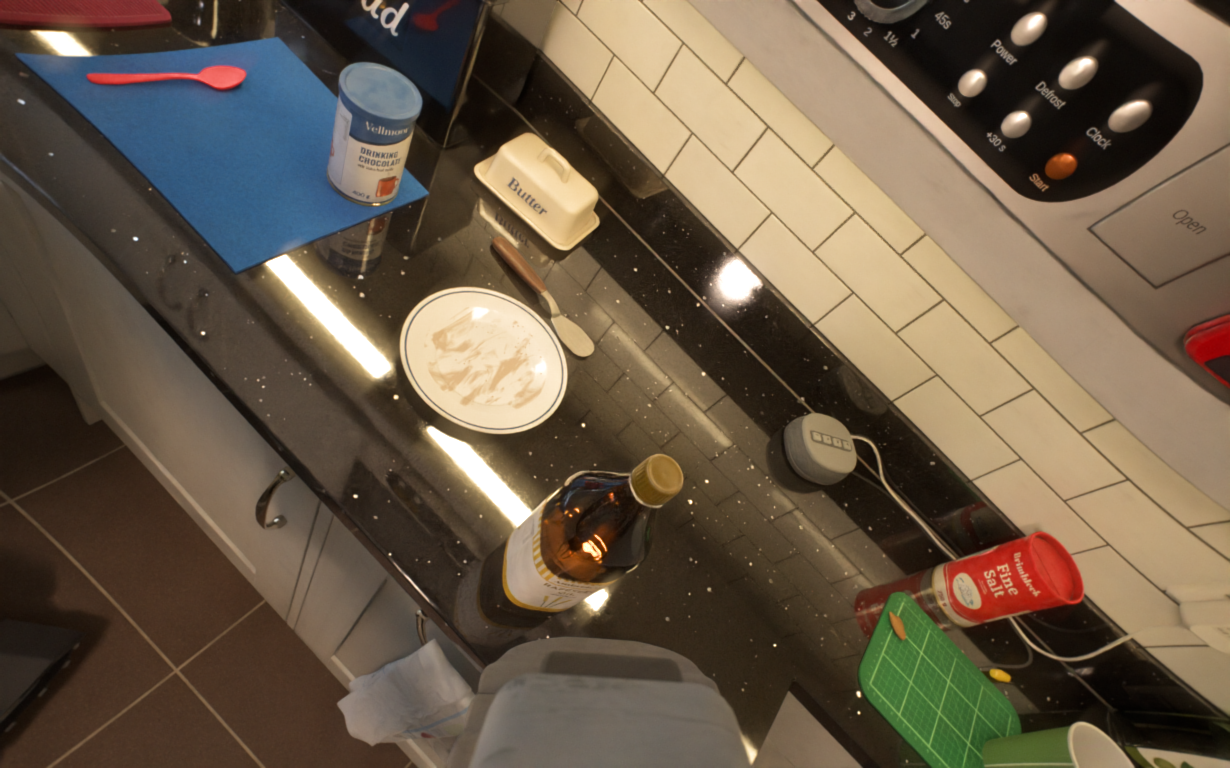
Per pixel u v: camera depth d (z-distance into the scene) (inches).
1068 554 32.78
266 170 29.32
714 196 35.44
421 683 26.41
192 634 49.24
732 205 35.09
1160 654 34.49
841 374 36.13
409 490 25.16
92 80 27.48
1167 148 13.67
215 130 29.14
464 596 24.14
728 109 32.54
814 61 17.26
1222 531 29.83
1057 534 34.06
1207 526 30.02
